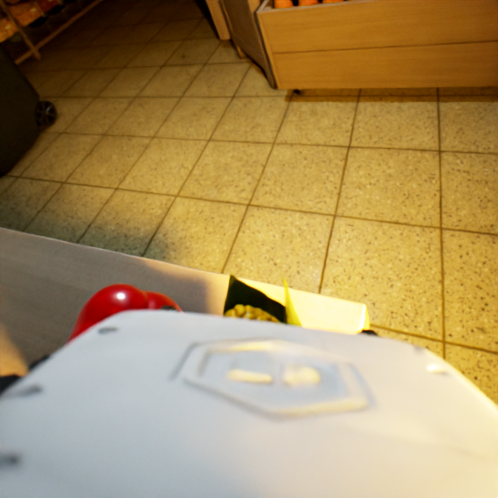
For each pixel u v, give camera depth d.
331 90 1.720
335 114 1.589
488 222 1.072
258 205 1.330
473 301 0.932
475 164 1.228
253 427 0.057
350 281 1.047
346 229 1.171
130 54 2.601
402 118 1.470
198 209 1.387
